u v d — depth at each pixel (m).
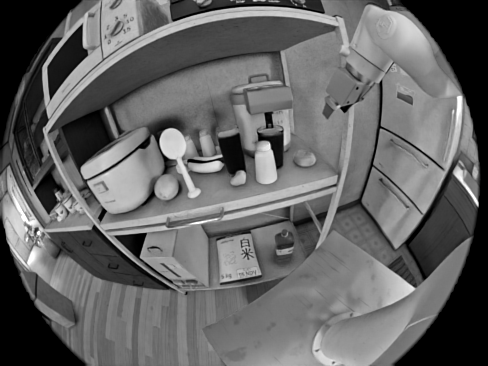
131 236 0.695
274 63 0.564
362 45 0.104
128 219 0.400
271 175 0.405
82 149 0.434
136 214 0.414
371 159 0.943
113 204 0.370
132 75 0.311
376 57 0.100
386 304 0.131
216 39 0.271
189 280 0.709
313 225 1.193
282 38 0.314
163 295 0.874
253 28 0.228
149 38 0.161
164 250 0.575
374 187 0.943
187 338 0.584
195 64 0.534
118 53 0.159
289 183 0.402
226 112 0.685
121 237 0.611
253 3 0.152
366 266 0.231
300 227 1.213
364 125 0.772
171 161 0.695
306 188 0.396
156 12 0.204
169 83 0.564
